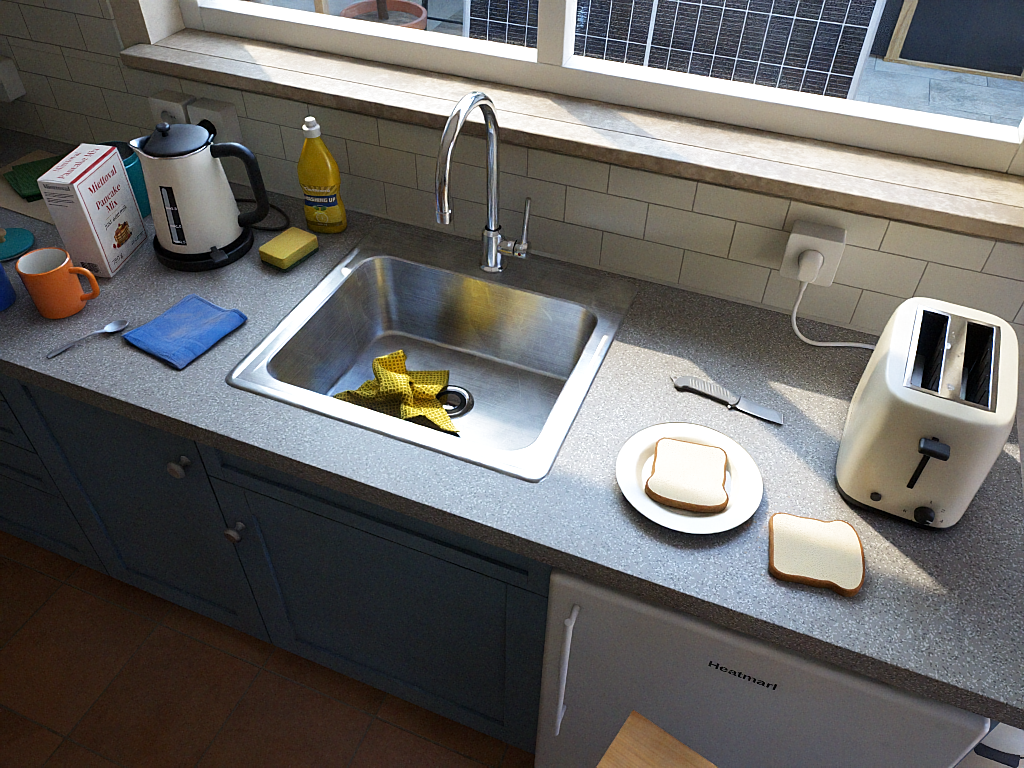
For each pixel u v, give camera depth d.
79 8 1.563
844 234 1.243
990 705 0.883
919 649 0.917
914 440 0.959
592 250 1.463
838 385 1.245
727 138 1.290
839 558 0.992
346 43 1.508
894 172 1.212
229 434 1.153
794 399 1.221
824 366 1.278
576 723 1.311
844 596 0.967
